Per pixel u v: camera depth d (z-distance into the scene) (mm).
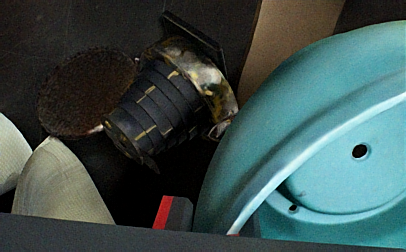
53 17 339
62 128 379
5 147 370
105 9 347
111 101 387
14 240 142
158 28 368
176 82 339
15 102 367
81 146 407
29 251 138
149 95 339
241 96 420
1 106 365
